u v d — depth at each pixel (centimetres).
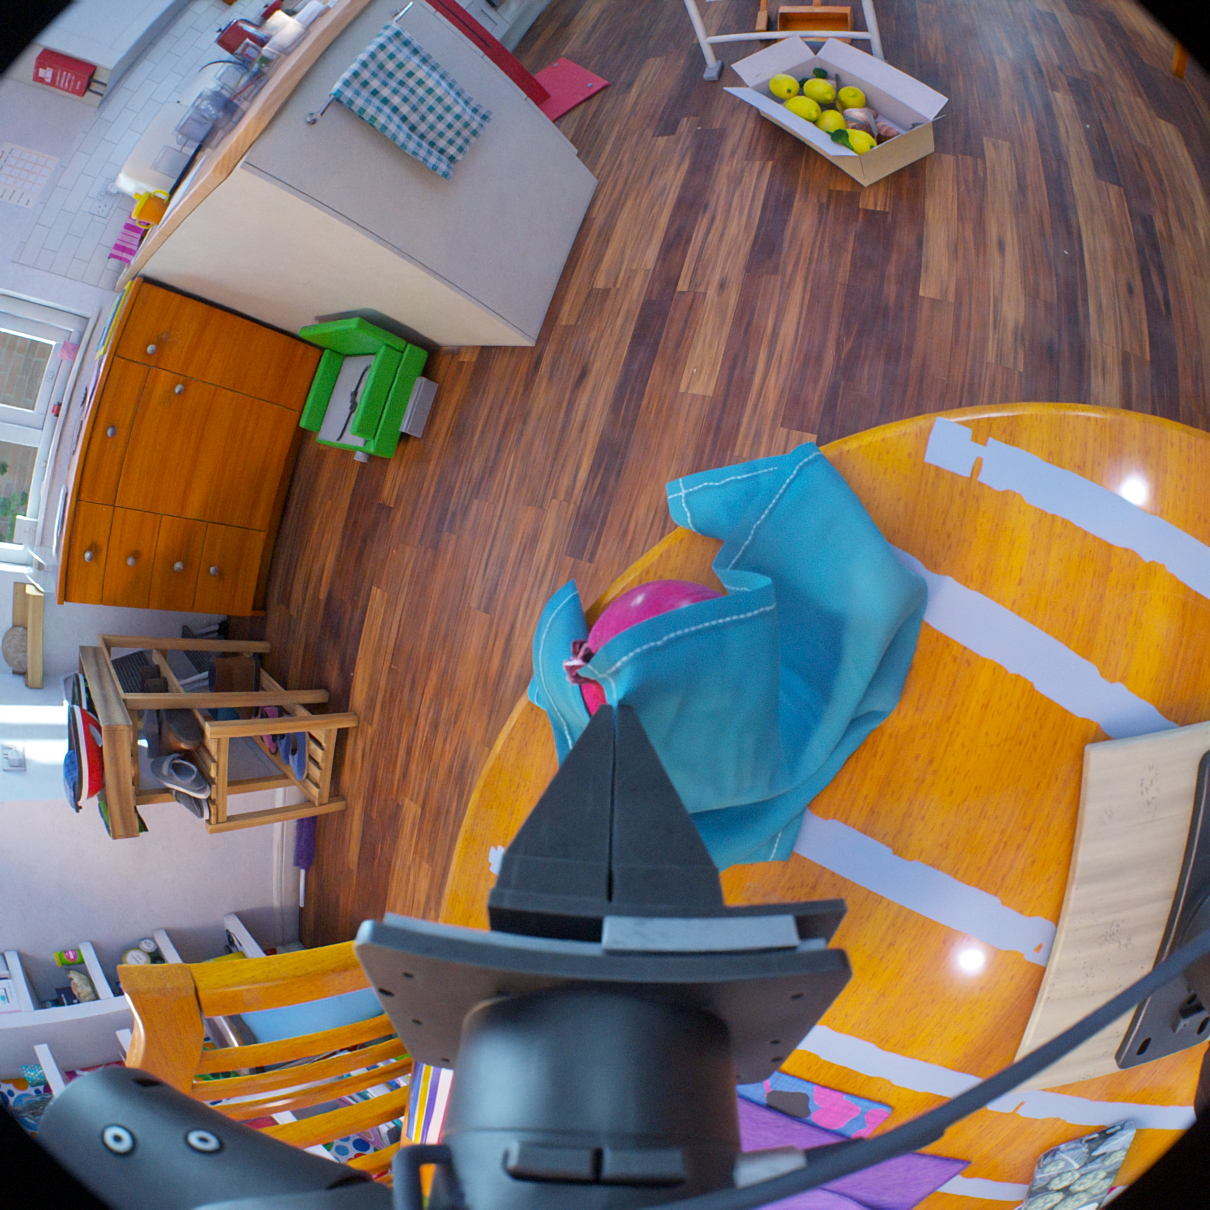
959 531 21.7
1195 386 55.7
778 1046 9.9
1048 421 19.5
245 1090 26.0
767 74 91.5
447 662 134.5
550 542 122.5
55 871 81.5
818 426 96.5
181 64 84.8
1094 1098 11.3
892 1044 19.6
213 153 59.7
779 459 25.9
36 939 69.8
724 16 110.8
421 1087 35.3
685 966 8.9
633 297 117.7
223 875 138.6
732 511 25.7
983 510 21.2
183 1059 20.9
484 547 131.5
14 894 66.4
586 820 13.6
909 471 23.0
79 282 102.6
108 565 122.0
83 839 91.8
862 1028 20.6
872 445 24.0
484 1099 6.7
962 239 81.6
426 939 9.0
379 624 148.3
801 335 98.7
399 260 90.7
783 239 101.0
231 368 141.8
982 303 80.4
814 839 23.7
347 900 152.4
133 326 106.2
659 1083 6.9
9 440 103.7
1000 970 17.7
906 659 22.3
